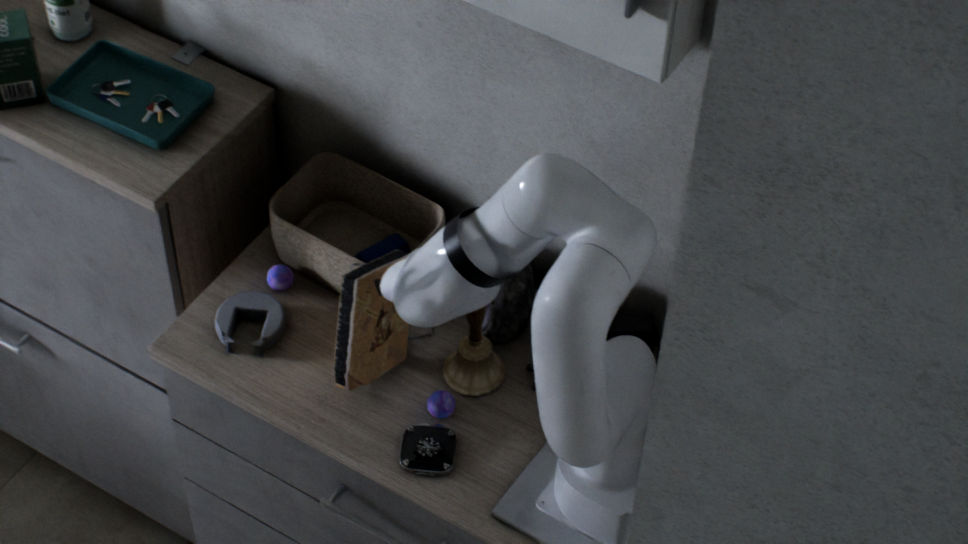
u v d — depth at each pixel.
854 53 0.813
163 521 2.852
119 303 2.410
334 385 2.141
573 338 1.630
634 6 1.700
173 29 2.355
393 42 2.111
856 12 0.796
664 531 1.184
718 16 0.845
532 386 2.150
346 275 2.015
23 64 2.202
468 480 2.049
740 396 1.037
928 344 0.916
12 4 2.397
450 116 2.145
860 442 1.002
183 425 2.298
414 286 1.805
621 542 1.974
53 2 2.290
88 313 2.487
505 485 2.046
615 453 1.899
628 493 1.944
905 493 1.010
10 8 2.391
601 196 1.679
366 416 2.110
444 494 2.034
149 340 2.434
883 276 0.901
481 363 2.117
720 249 0.958
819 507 1.066
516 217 1.700
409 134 2.216
